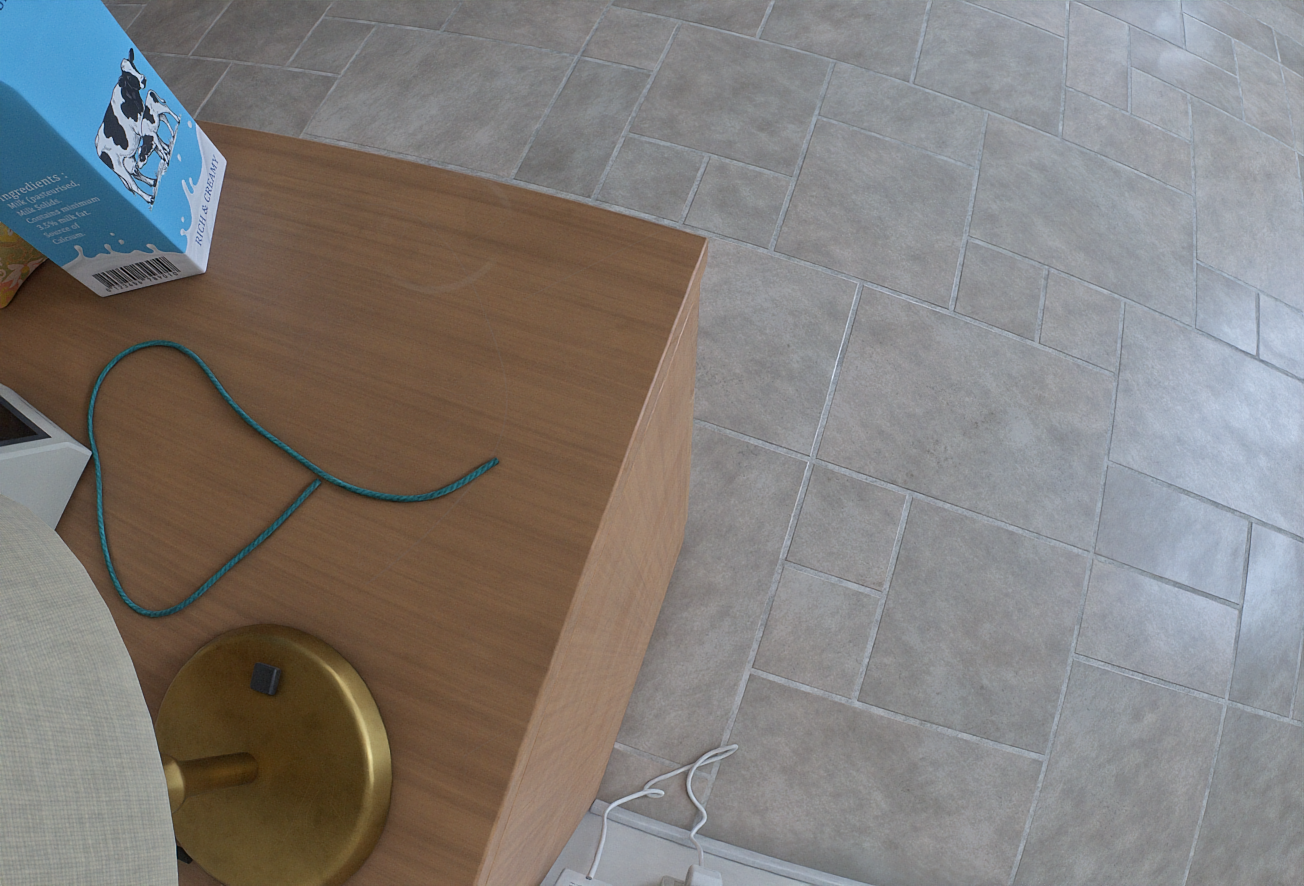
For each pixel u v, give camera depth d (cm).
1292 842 92.9
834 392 114.7
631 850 81.4
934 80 133.4
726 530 108.7
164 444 32.9
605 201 124.4
